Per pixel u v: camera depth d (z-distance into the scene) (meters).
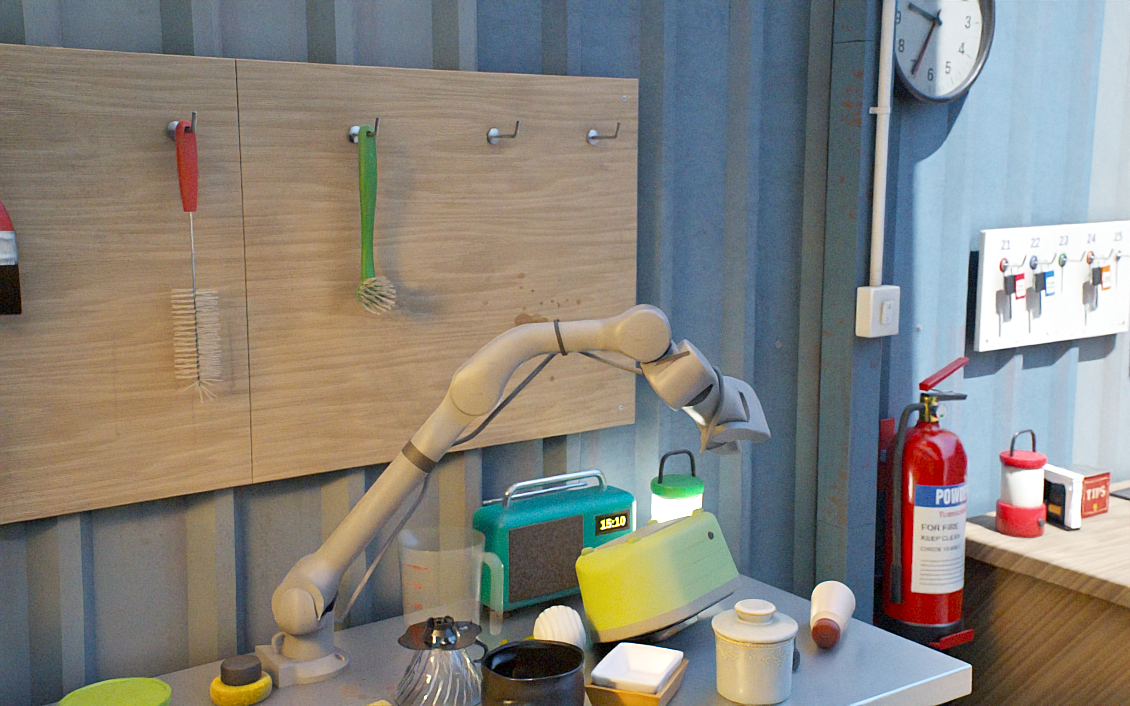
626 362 2.129
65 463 1.627
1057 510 2.678
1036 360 2.852
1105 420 3.020
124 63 1.610
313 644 1.715
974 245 2.681
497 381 1.653
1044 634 2.501
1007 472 2.588
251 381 1.752
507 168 1.948
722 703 1.642
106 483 1.659
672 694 1.647
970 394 2.734
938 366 2.655
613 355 2.111
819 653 1.804
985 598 2.599
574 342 1.659
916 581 2.448
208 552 1.771
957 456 2.425
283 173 1.743
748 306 2.300
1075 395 2.909
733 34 2.226
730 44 2.228
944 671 1.753
